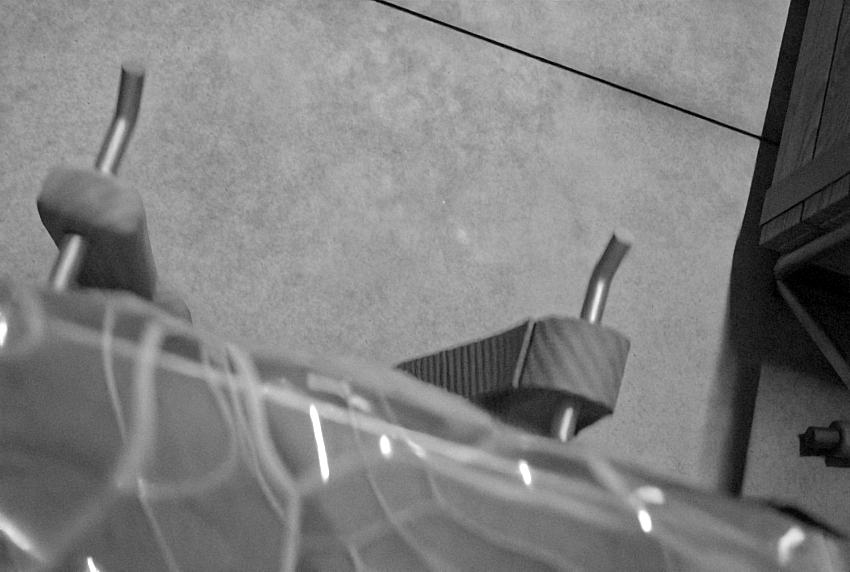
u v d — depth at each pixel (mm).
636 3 1289
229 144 1152
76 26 1149
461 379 428
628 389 1176
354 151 1177
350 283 1143
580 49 1260
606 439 1158
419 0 1234
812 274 1211
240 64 1175
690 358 1198
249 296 1119
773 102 1294
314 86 1186
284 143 1164
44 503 173
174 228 1120
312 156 1167
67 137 1120
